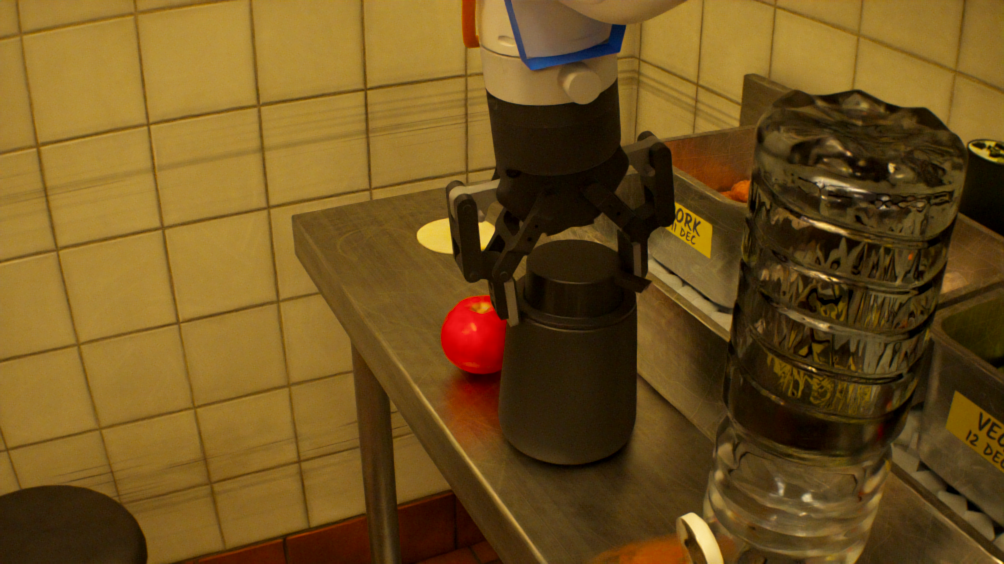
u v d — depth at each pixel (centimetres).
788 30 115.2
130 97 118.5
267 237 136.0
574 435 63.8
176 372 139.0
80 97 115.5
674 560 57.3
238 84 124.3
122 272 128.5
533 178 56.3
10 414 129.6
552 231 59.0
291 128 130.4
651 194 62.0
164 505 148.2
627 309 62.3
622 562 57.3
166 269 131.3
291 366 147.2
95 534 114.6
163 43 117.3
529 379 63.3
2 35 107.2
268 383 146.7
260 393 146.9
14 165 115.2
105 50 114.3
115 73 116.2
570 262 62.6
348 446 158.7
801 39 113.5
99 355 132.3
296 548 162.9
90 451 138.1
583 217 59.0
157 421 141.1
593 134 52.8
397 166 140.0
